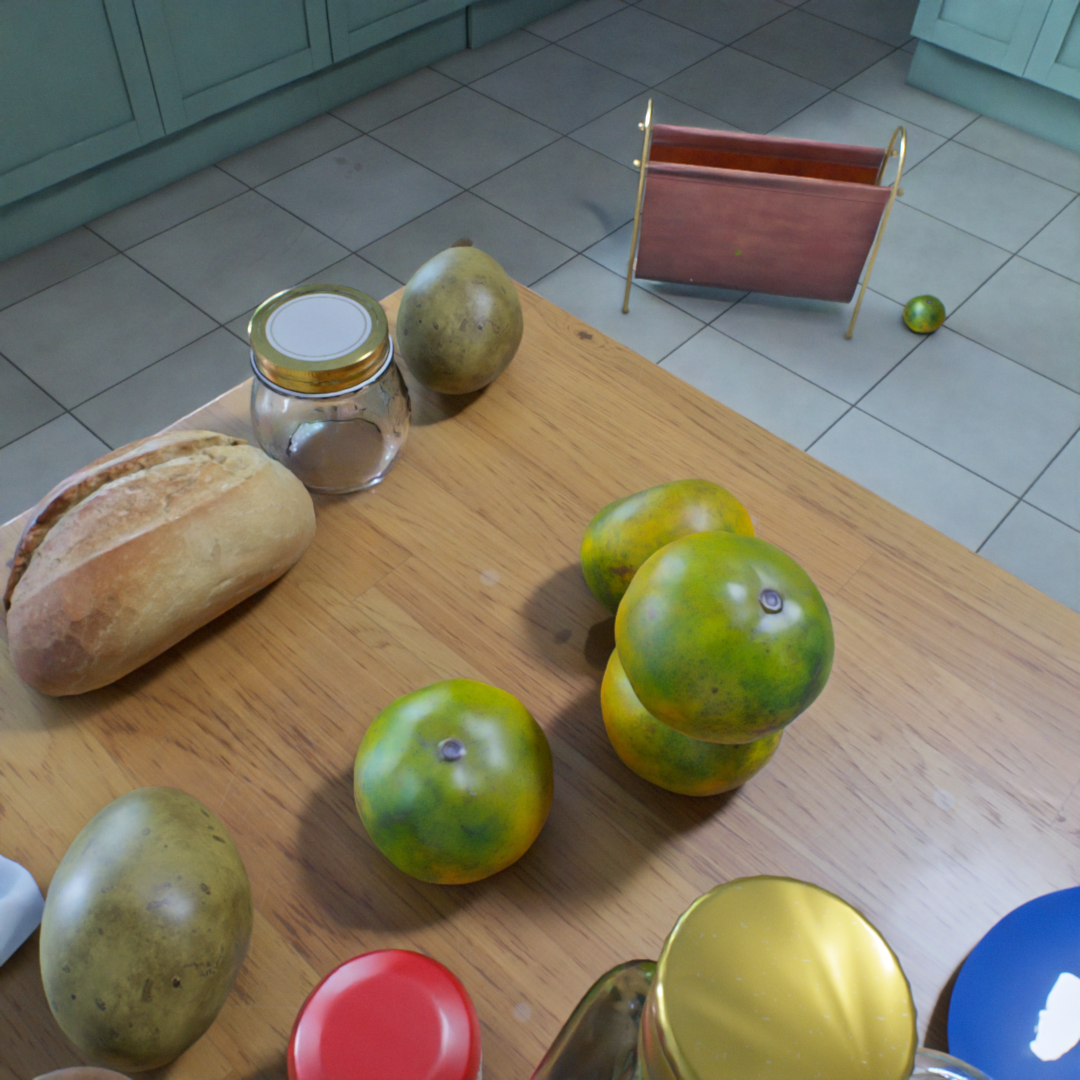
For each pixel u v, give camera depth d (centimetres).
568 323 66.7
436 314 57.1
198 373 196.5
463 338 57.0
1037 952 42.0
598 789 46.3
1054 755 48.3
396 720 41.4
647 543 46.4
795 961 13.1
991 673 51.0
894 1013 12.7
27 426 186.0
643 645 38.0
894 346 209.4
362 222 229.2
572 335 66.0
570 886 43.5
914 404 198.7
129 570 44.1
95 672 45.2
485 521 55.9
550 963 41.5
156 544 44.5
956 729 49.0
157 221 226.5
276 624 51.2
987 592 54.2
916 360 206.9
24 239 216.7
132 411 189.4
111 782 45.6
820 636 37.7
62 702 48.0
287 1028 39.6
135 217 227.1
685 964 13.0
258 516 47.3
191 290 212.0
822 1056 12.4
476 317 57.2
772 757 44.5
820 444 190.9
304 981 40.7
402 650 50.5
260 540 47.3
